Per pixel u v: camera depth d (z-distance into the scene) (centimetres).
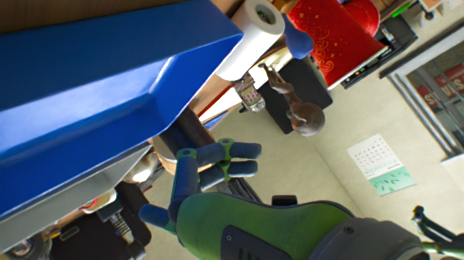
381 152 225.7
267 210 16.7
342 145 243.2
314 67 233.0
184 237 18.9
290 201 17.7
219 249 17.0
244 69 31.5
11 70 13.2
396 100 205.9
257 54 29.5
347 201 252.1
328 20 34.6
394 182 228.2
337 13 34.7
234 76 32.2
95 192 48.3
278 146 237.7
